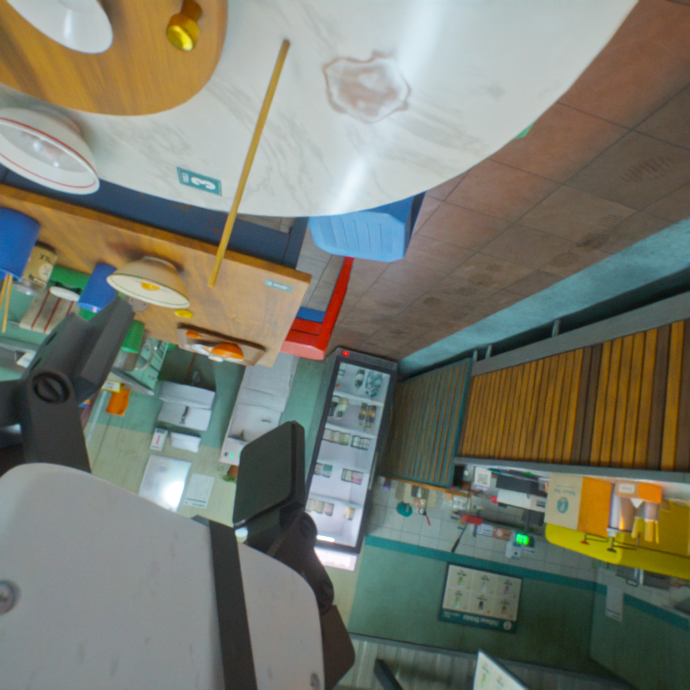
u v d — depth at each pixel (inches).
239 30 16.48
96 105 19.23
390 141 20.25
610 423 81.70
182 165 25.69
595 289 92.25
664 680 168.92
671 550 119.77
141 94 17.99
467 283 101.67
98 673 3.40
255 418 181.63
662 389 73.21
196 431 184.62
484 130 18.51
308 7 15.07
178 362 188.05
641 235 72.37
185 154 24.61
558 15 13.66
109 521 4.17
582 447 86.63
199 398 172.72
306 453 181.43
